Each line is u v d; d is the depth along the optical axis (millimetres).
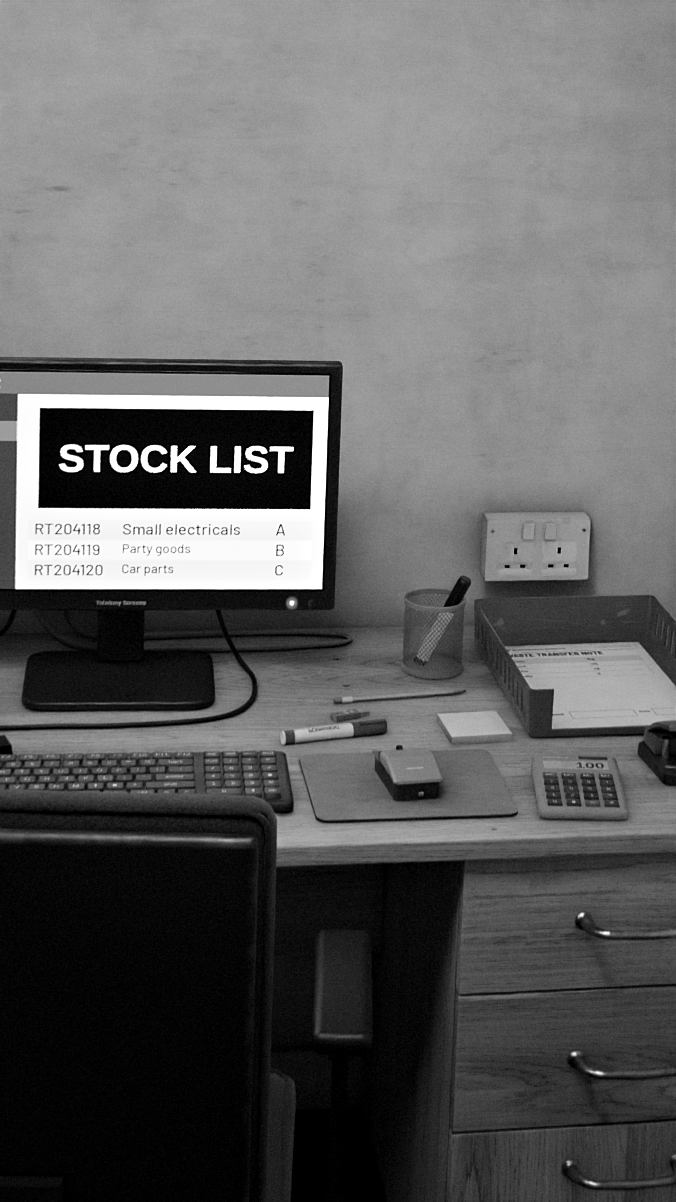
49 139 3070
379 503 3232
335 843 2540
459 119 3163
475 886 2596
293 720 2887
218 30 3086
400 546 3248
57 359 2889
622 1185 2639
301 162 3135
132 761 2679
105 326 3124
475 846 2567
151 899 2023
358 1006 2310
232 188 3124
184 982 2044
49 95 3061
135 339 3134
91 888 2019
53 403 2892
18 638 3135
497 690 3018
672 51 3200
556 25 3165
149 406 2907
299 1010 3335
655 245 3241
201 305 3143
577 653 3154
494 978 2619
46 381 2886
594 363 3254
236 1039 2060
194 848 2013
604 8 3173
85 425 2901
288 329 3169
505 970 2620
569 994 2638
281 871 3108
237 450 2930
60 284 3104
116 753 2697
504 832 2587
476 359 3223
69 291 3108
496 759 2791
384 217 3167
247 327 3159
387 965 3104
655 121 3212
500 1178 2661
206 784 2632
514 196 3194
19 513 2909
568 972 2634
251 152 3120
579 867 2615
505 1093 2644
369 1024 2282
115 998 2046
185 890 2022
